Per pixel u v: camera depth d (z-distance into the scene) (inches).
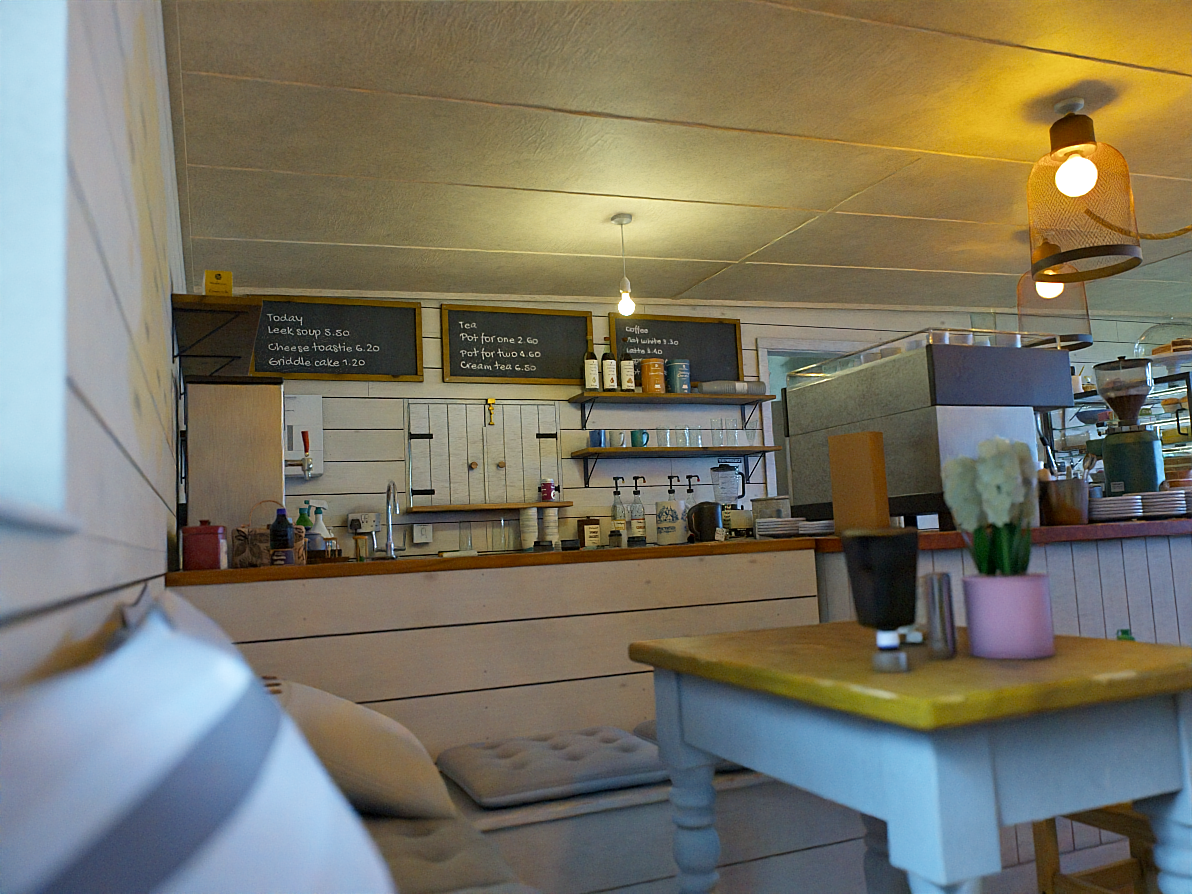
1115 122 122.87
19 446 23.43
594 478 189.87
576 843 67.94
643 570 91.75
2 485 23.20
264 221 134.94
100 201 32.59
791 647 57.51
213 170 115.26
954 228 164.72
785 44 95.87
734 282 190.32
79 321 27.09
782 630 67.73
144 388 54.28
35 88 24.47
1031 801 41.81
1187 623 103.01
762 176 132.44
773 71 101.48
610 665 89.36
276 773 16.42
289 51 89.86
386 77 96.28
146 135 57.48
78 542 26.46
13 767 11.07
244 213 131.20
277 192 124.54
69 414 24.97
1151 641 100.60
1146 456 126.17
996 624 48.36
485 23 87.64
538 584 87.51
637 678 90.28
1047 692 40.66
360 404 173.65
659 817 70.61
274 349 168.45
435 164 119.36
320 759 55.62
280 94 98.11
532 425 185.54
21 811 10.82
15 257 23.86
